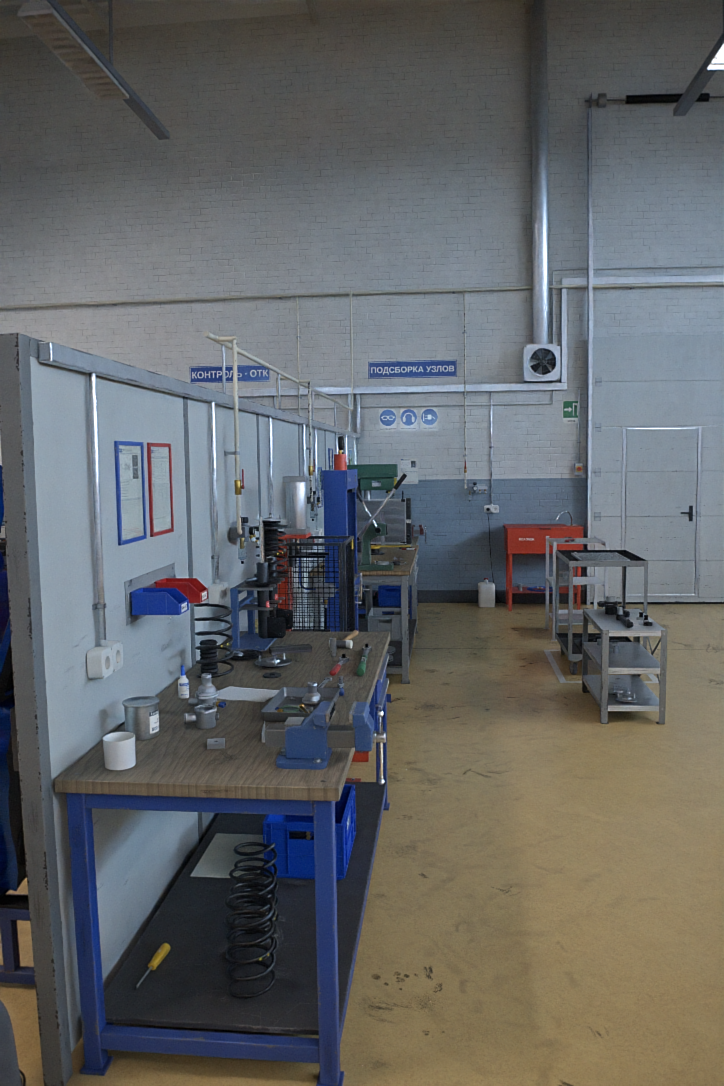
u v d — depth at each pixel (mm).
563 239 9676
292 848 3169
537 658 7279
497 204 9708
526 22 9485
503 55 9544
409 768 4719
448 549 10134
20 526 2126
